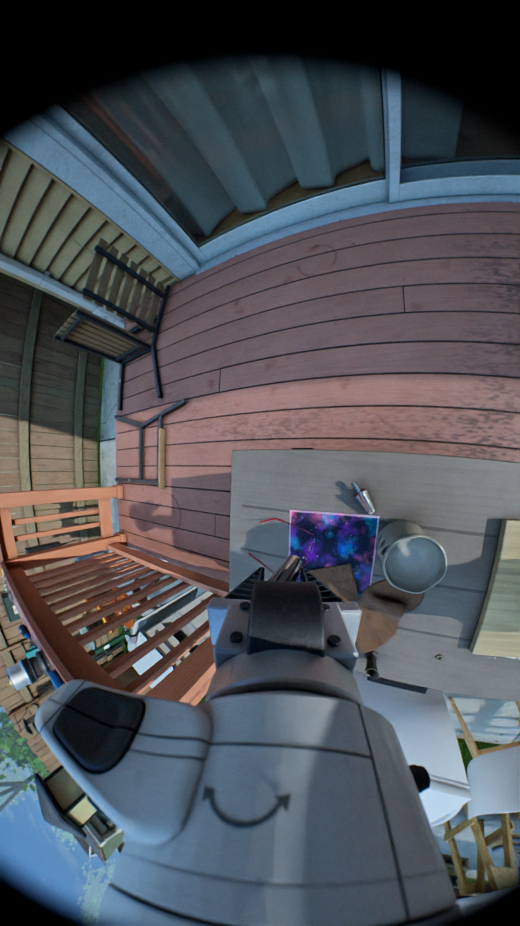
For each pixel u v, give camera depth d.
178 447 1.305
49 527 2.030
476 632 0.309
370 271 0.703
